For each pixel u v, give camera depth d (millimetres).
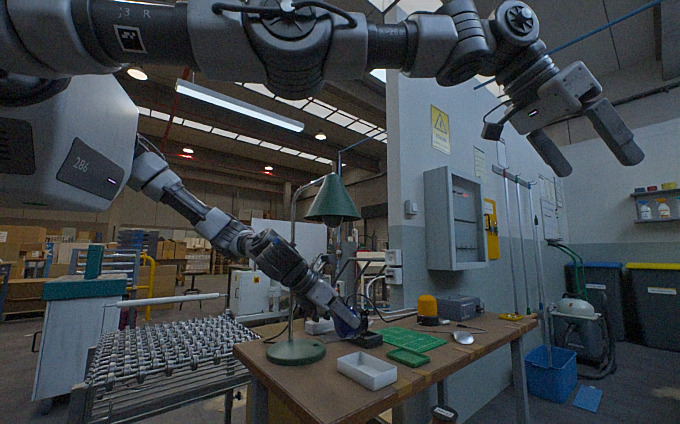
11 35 256
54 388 1705
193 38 277
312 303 571
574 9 5571
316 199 659
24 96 345
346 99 7555
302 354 707
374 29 315
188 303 5435
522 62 361
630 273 3105
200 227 711
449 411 1192
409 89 1646
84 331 1819
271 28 275
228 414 1360
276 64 292
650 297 2966
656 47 6378
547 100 350
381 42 322
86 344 1818
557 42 6440
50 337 1718
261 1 277
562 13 5664
